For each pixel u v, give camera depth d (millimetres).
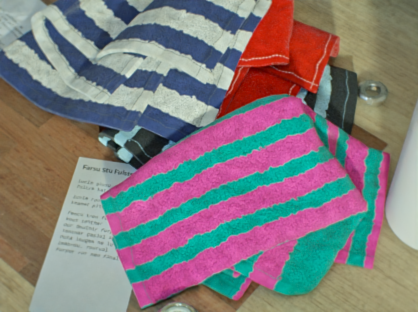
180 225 615
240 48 682
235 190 620
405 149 588
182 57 669
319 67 695
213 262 600
